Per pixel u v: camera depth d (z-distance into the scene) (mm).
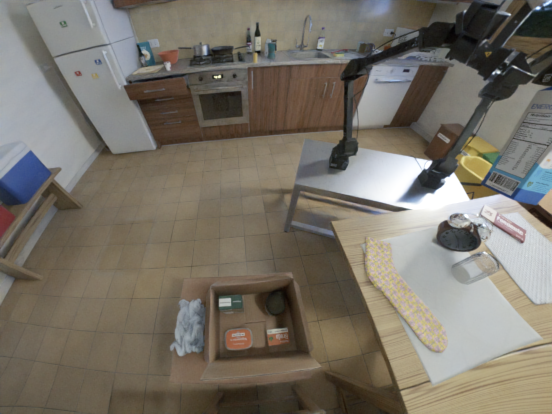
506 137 1308
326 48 2065
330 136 2284
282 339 598
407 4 1722
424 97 1993
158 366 840
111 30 1411
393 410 344
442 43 376
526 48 1080
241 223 1458
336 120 2173
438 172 871
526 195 285
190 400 740
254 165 1955
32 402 672
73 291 1106
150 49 1823
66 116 1815
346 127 895
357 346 861
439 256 486
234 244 1334
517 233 484
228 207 1578
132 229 1459
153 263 1252
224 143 2284
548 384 266
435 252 496
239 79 1718
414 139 2171
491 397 262
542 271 401
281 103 1971
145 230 1448
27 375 745
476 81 1490
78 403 691
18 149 1081
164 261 1261
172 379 542
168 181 1848
